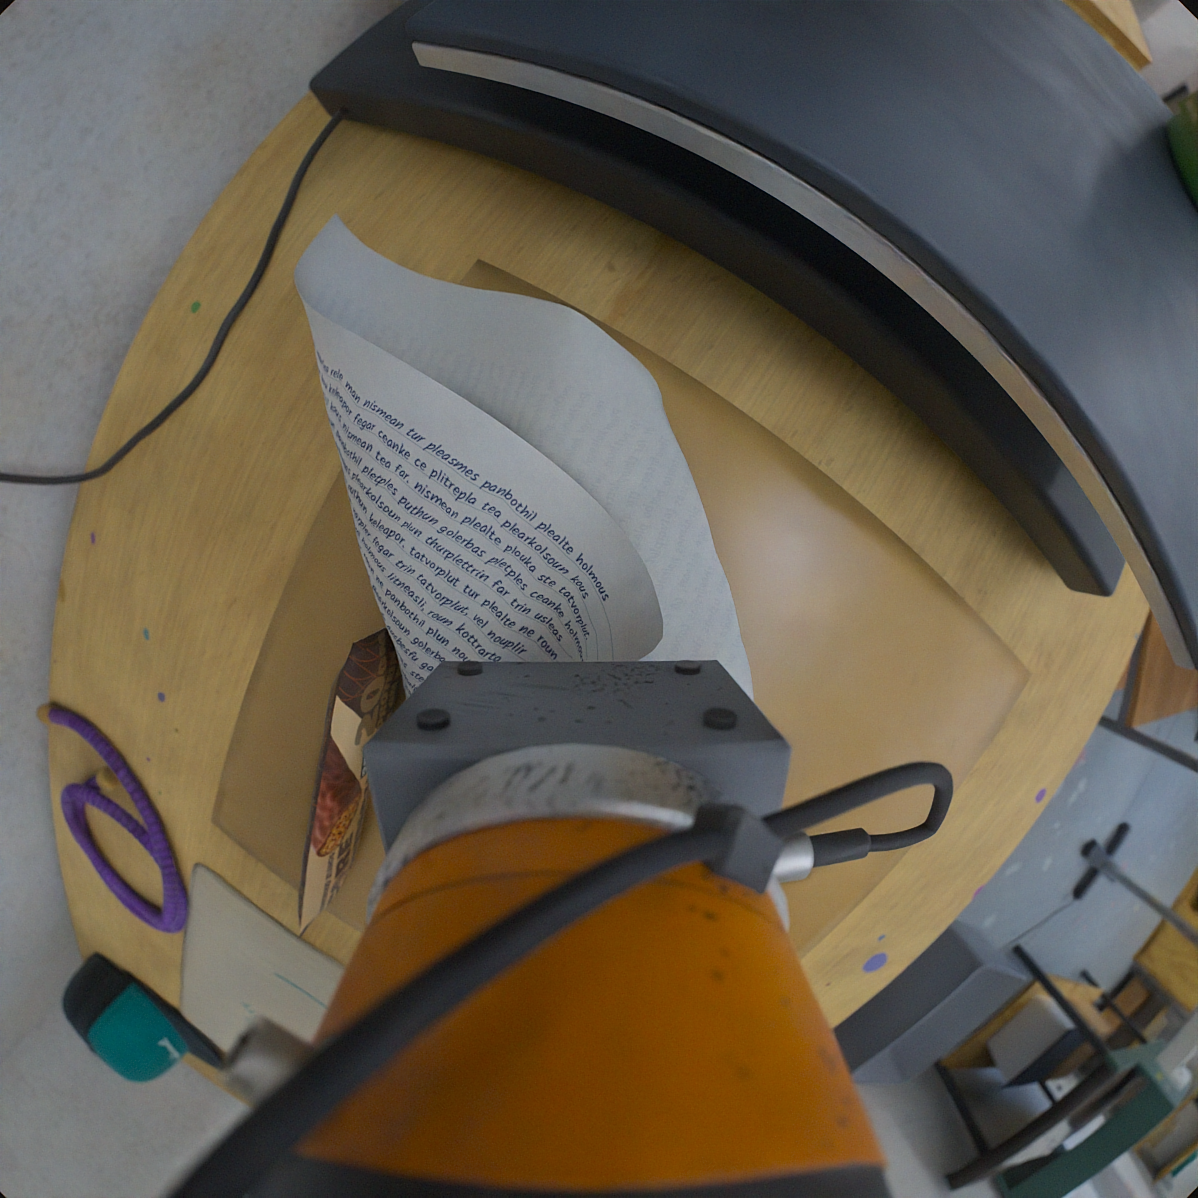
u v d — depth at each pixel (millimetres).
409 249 197
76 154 78
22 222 76
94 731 241
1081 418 82
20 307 110
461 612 172
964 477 207
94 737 238
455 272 199
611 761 64
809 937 252
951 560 214
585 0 65
